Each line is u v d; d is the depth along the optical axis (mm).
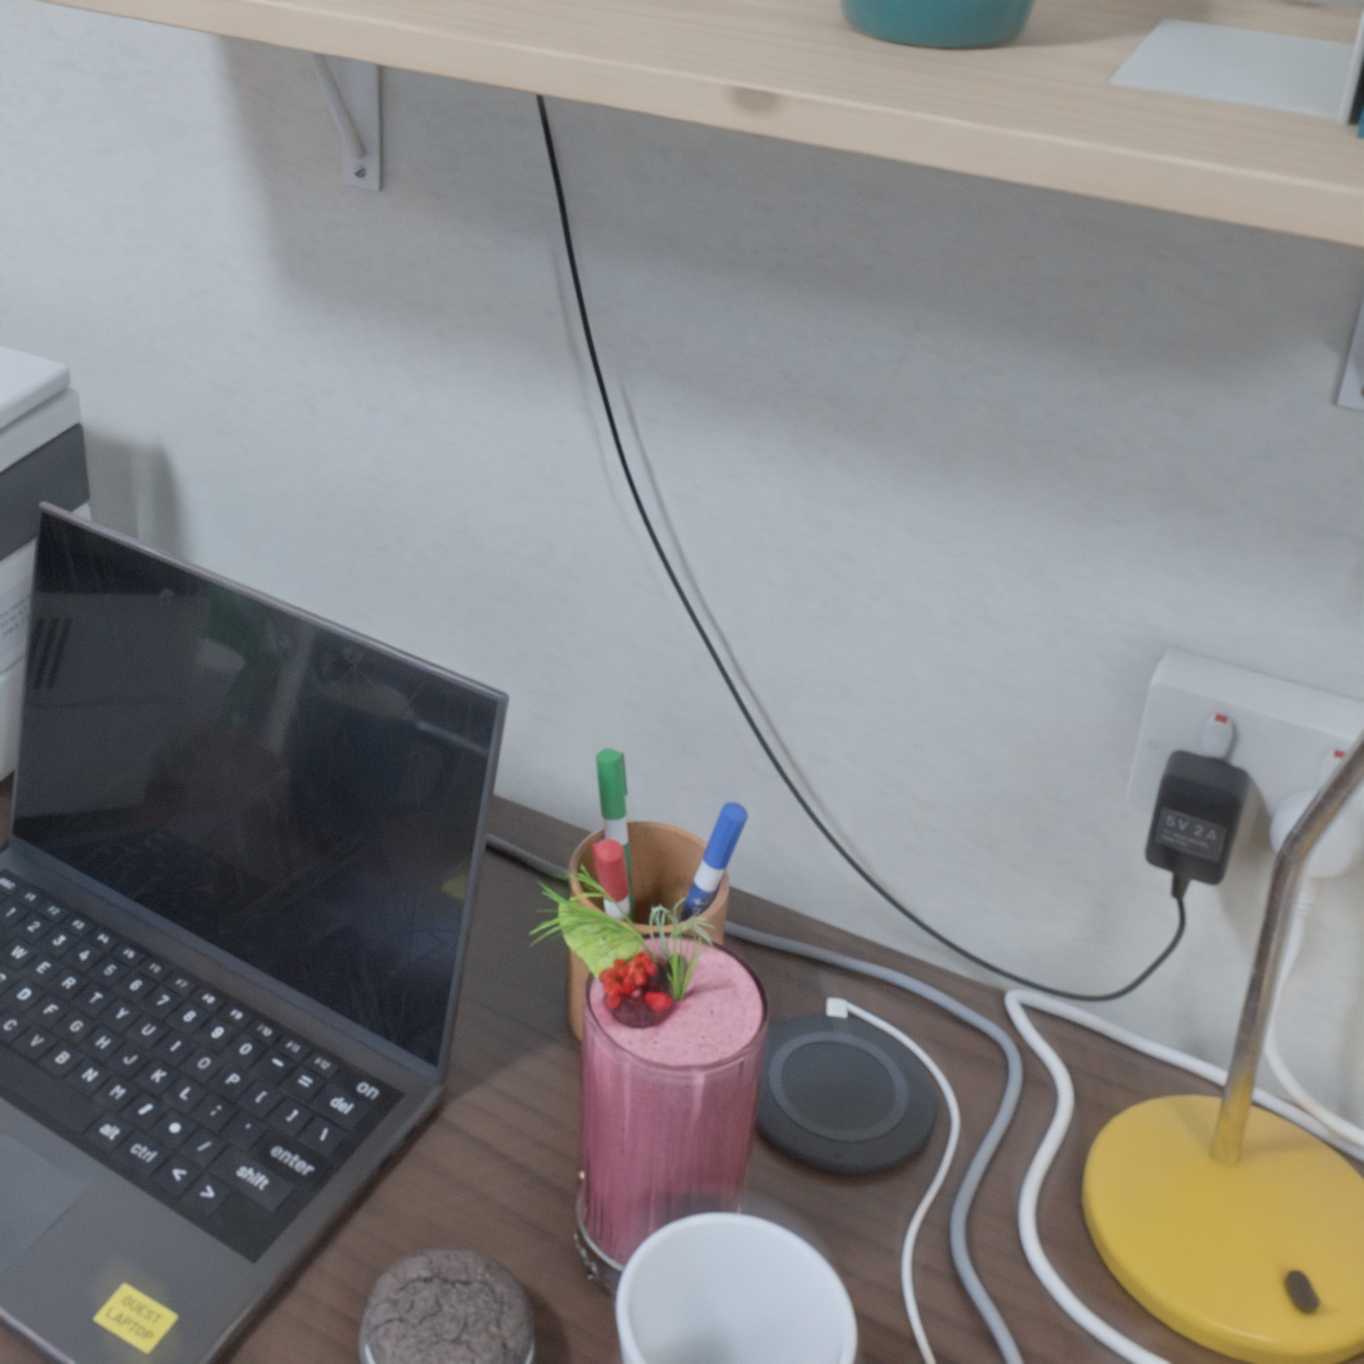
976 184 829
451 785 866
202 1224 826
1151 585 861
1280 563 825
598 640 1050
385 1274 783
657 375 958
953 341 864
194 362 1130
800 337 906
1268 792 835
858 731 981
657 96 645
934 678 943
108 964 966
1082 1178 866
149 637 962
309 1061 909
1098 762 913
